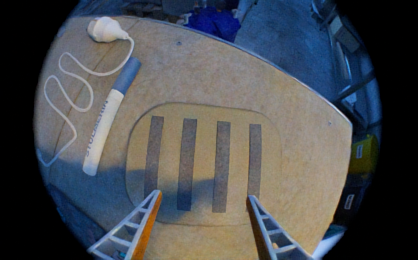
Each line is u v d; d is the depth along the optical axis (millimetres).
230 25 653
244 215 113
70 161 122
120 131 139
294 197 130
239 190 119
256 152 129
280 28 1247
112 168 128
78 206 108
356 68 969
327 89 1078
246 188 120
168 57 166
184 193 116
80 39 177
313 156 144
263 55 1099
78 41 176
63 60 163
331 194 131
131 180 115
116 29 150
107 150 132
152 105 148
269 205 116
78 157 126
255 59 173
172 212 111
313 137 150
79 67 158
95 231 92
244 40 1131
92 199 115
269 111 155
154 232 113
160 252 106
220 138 130
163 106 136
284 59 1111
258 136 133
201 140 129
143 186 115
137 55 165
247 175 123
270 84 164
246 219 112
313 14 1421
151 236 112
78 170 121
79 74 155
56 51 171
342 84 876
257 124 136
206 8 698
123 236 50
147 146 125
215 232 118
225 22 649
